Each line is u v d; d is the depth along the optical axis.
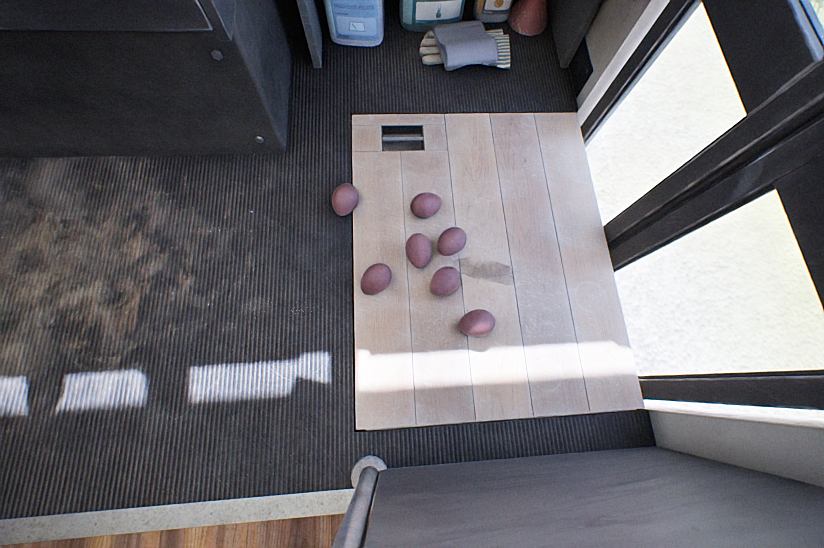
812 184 0.467
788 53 0.488
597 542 0.342
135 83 0.691
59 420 0.693
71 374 0.718
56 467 0.670
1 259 0.776
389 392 0.744
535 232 0.871
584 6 0.893
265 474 0.687
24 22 0.522
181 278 0.787
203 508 0.664
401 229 0.852
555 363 0.782
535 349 0.788
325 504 0.677
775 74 0.505
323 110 0.938
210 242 0.815
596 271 0.851
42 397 0.703
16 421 0.689
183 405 0.714
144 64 0.657
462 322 0.756
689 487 0.478
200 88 0.710
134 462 0.680
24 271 0.772
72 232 0.803
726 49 0.576
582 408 0.758
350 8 0.901
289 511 0.671
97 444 0.685
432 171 0.904
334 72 0.976
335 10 0.908
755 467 0.539
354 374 0.771
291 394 0.732
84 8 0.509
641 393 0.774
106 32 0.602
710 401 0.635
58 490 0.660
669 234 0.711
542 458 0.700
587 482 0.530
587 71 0.930
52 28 0.533
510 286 0.827
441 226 0.861
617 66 0.848
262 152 0.885
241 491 0.677
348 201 0.810
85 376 0.719
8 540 0.633
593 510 0.421
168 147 0.849
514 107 0.977
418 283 0.816
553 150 0.944
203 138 0.831
